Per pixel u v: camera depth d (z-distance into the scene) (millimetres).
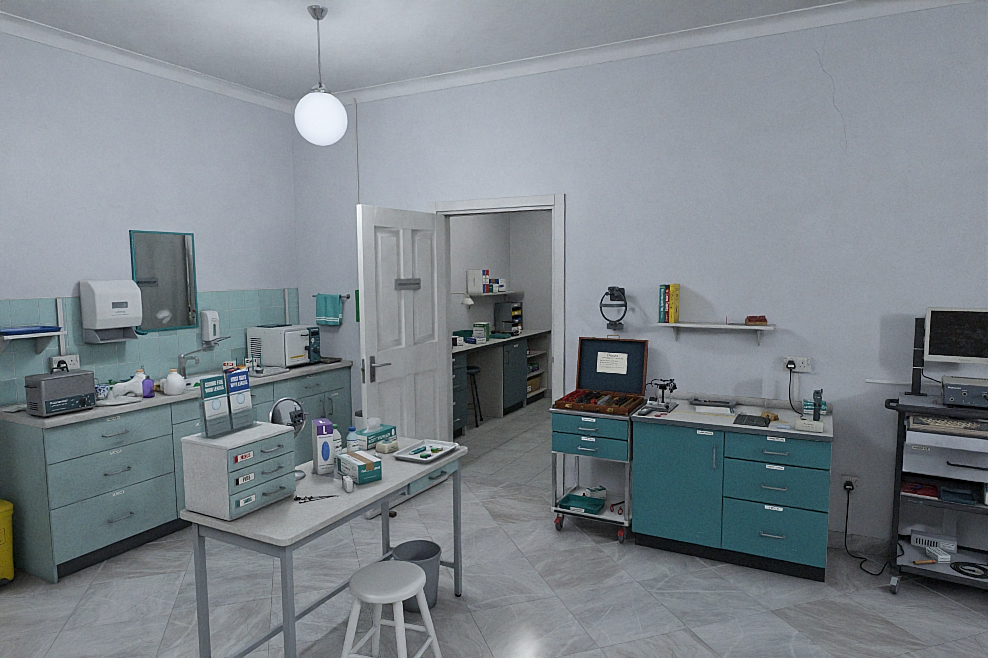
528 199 4357
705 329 3894
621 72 3996
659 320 3854
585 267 4223
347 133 5064
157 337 4326
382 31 3710
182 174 4456
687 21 3591
